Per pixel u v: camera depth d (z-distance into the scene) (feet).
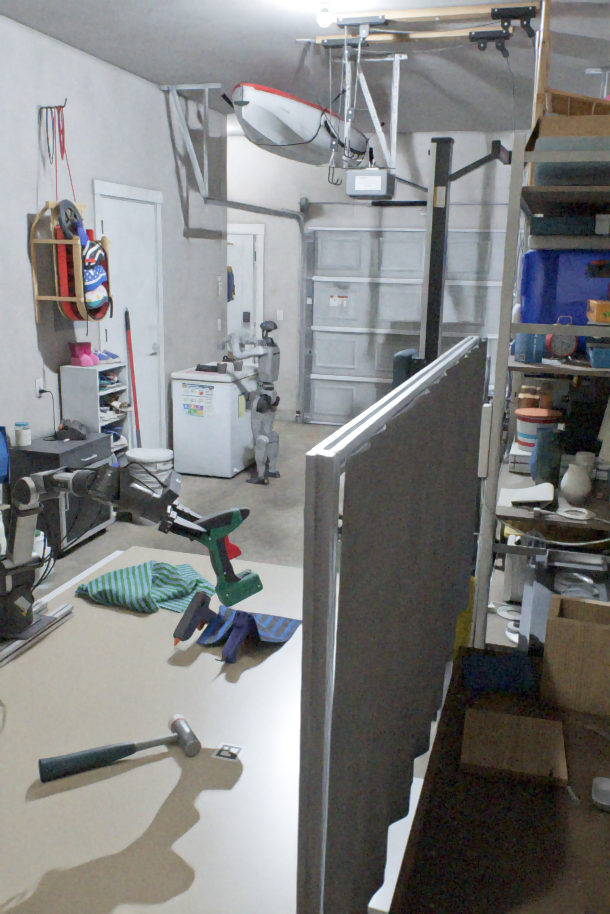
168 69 18.955
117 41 16.577
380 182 17.516
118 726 5.462
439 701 5.740
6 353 15.917
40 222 16.577
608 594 7.343
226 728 5.468
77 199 17.756
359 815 3.409
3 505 15.711
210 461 22.448
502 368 8.400
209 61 18.089
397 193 27.795
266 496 20.970
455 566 6.280
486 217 27.148
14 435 16.387
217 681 6.072
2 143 15.257
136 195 20.034
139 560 8.447
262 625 6.631
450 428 5.248
